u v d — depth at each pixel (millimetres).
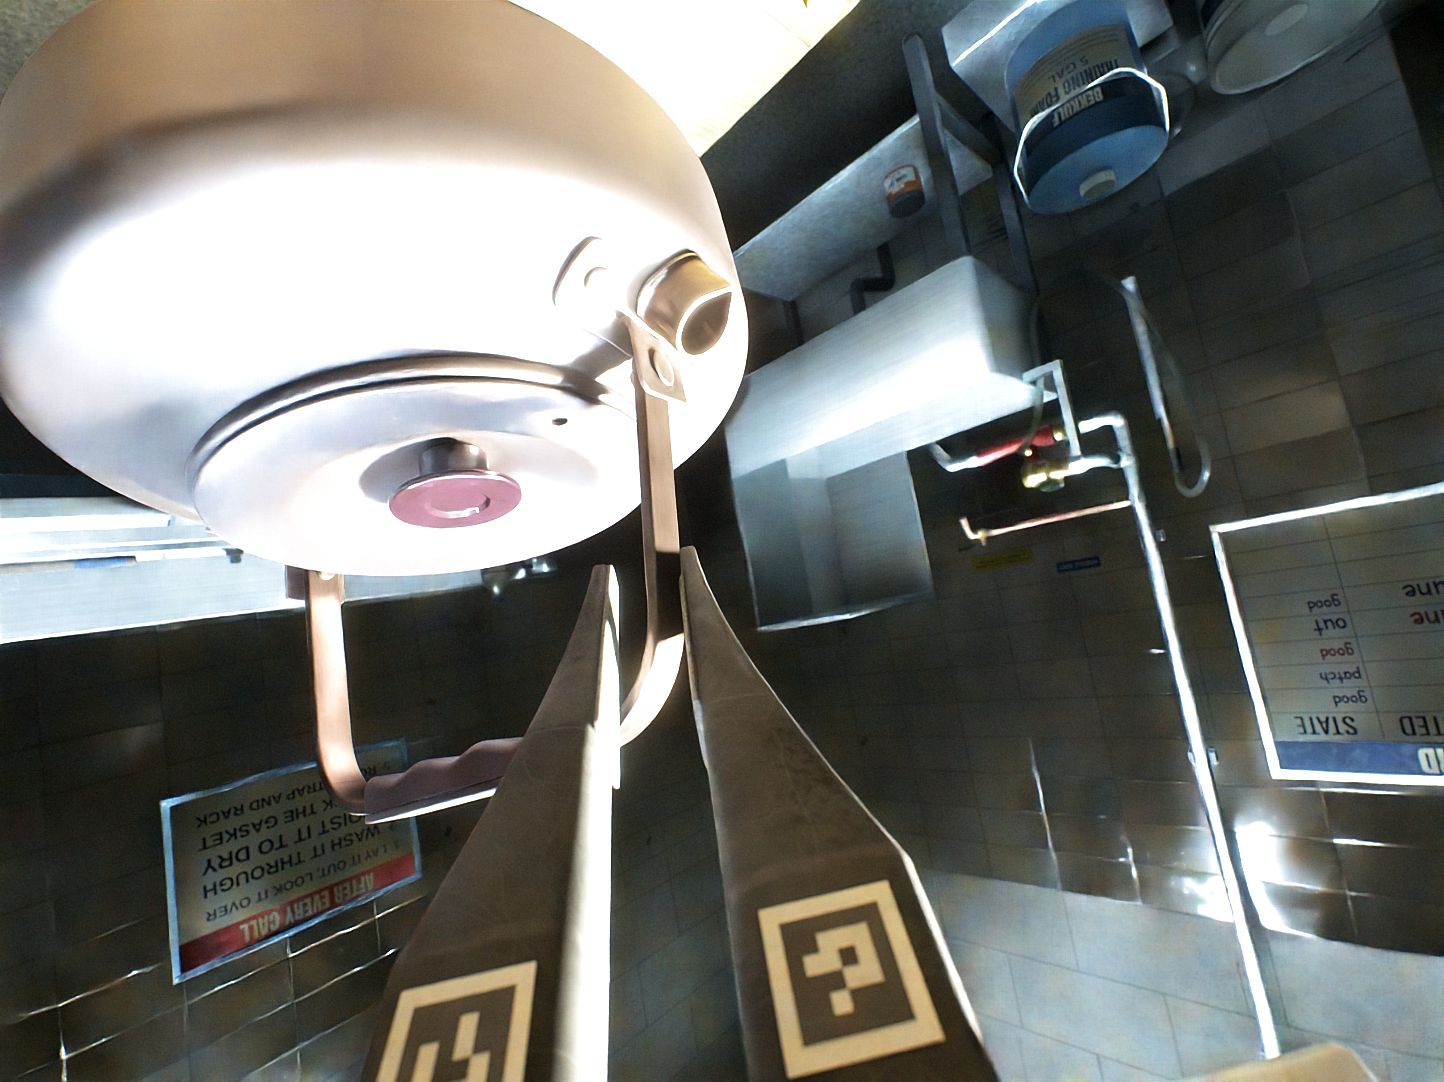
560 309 128
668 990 2503
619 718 125
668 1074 2432
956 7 1494
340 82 98
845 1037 56
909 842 2289
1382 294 1373
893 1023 56
